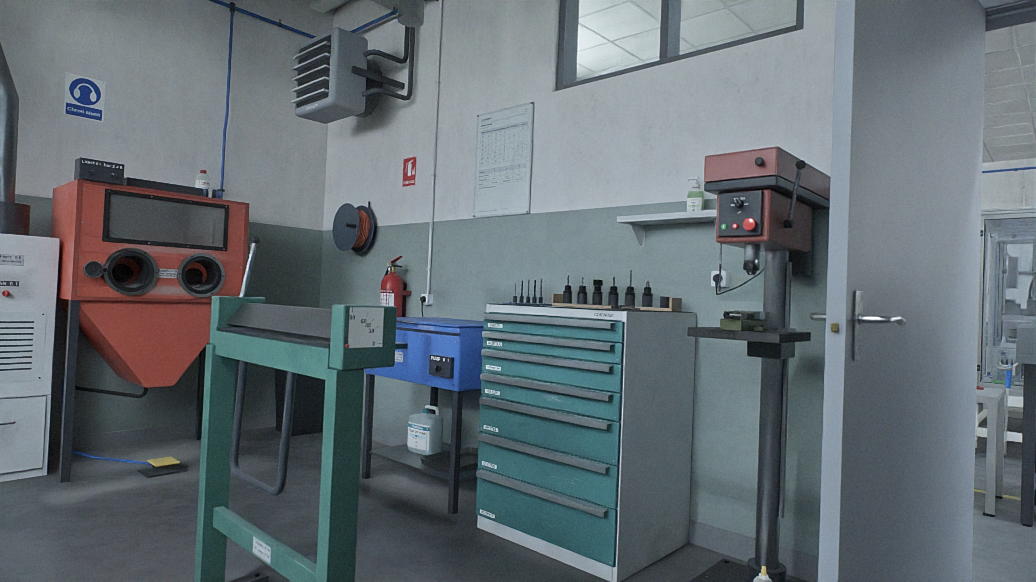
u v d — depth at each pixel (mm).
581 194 3152
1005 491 3656
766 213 1925
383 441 4186
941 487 1772
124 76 3828
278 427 4410
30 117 3490
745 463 2526
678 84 2807
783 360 2172
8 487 3017
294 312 1794
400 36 4268
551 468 2455
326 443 1503
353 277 4531
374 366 1562
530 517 2517
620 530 2266
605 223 3045
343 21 4781
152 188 3472
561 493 2417
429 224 3966
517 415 2590
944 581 1803
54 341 3588
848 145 1301
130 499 2920
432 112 3995
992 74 6510
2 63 3273
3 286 3090
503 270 3502
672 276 2785
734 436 2562
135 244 3343
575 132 3196
